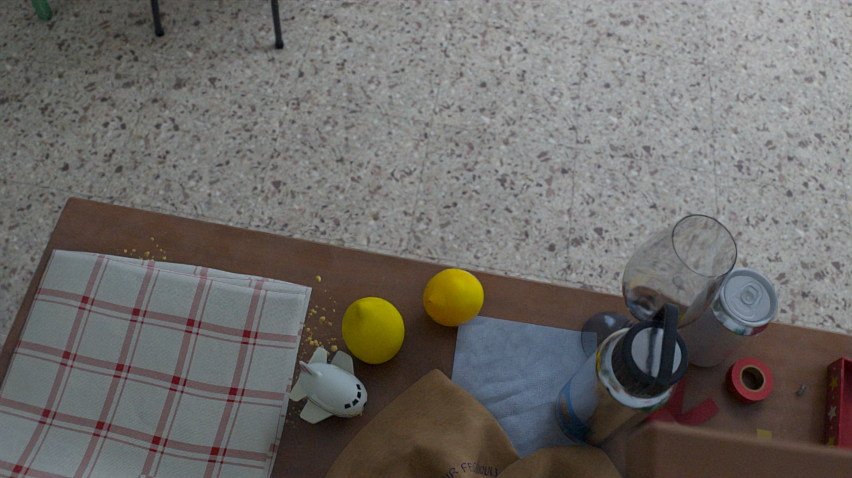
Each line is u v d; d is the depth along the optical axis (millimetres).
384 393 716
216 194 1798
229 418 687
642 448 213
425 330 750
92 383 696
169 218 797
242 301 746
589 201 1847
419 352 739
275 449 681
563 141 1934
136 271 755
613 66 2076
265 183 1821
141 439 673
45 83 1942
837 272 1785
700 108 2020
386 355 690
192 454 669
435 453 629
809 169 1940
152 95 1938
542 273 1741
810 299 1744
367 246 1751
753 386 737
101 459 659
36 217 1738
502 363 736
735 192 1887
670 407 720
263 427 684
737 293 657
